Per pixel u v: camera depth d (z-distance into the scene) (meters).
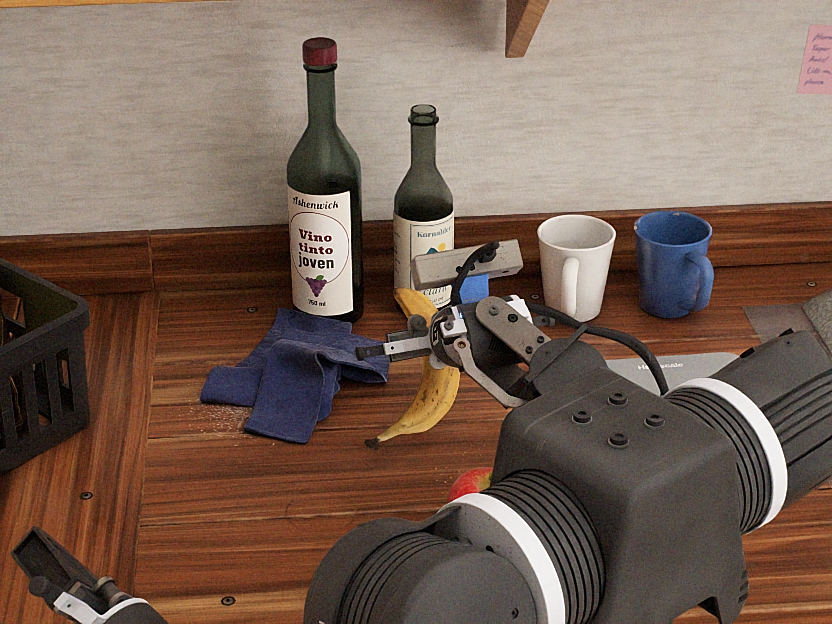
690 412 1.040
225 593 1.388
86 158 1.750
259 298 1.806
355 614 0.915
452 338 1.382
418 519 1.472
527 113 1.766
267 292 1.817
